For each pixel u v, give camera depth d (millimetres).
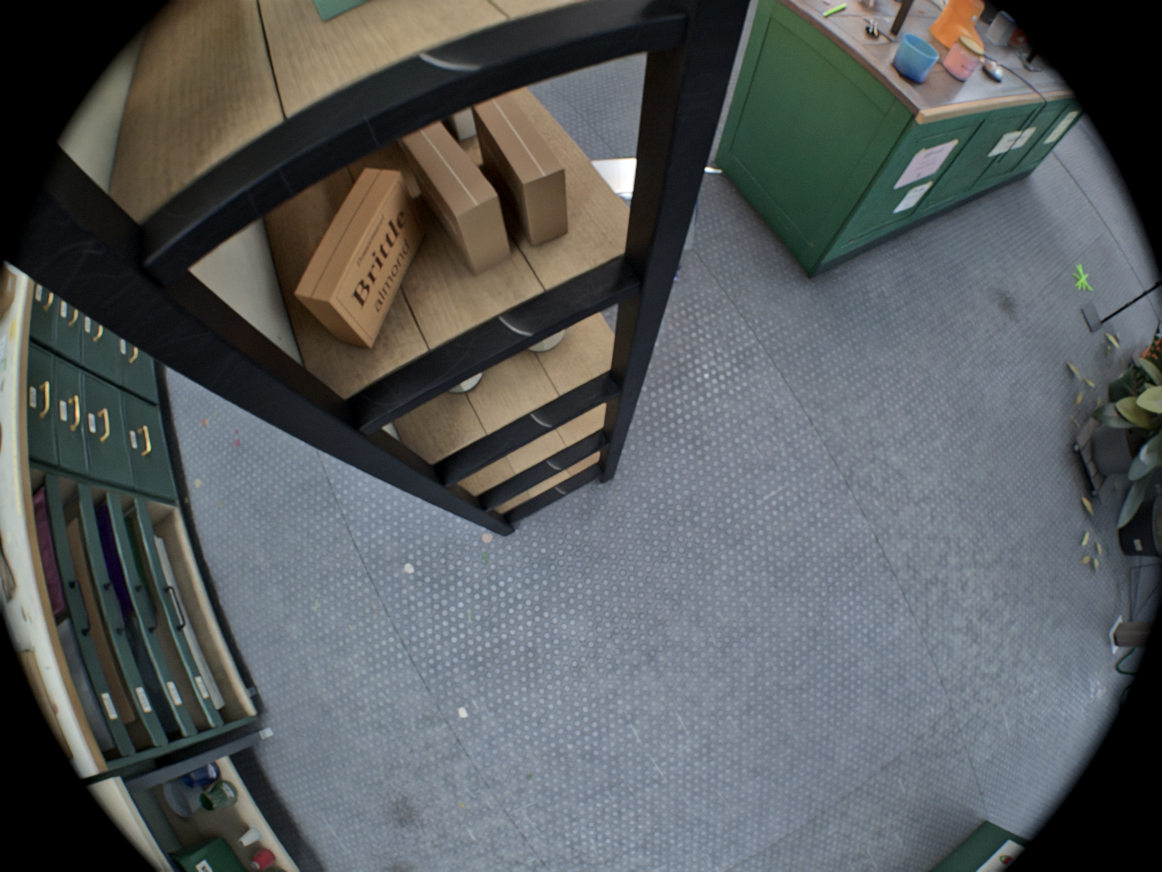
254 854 1117
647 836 1364
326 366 481
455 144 425
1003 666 1450
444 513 1624
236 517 1617
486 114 435
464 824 1375
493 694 1490
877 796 1360
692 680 1497
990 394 1712
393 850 1338
